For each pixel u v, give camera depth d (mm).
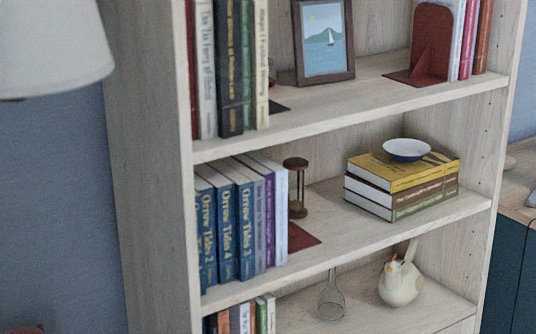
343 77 1455
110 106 1303
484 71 1507
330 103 1328
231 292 1269
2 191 1310
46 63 871
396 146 1616
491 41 1508
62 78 887
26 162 1317
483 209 1605
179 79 1041
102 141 1390
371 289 1797
